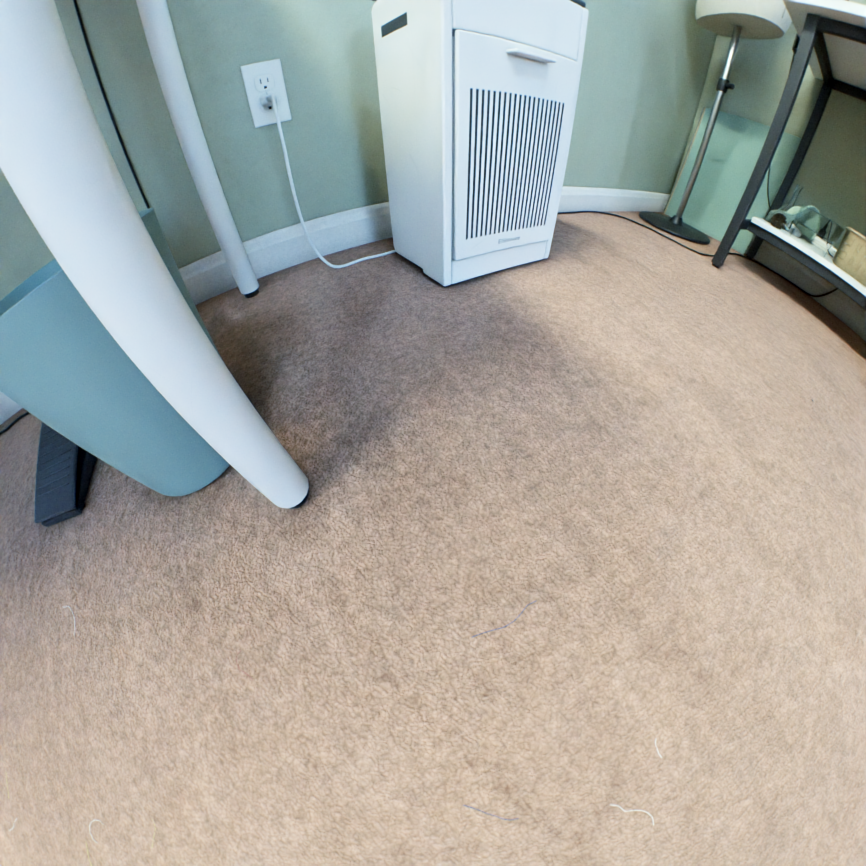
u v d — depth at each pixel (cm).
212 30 20.3
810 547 20.2
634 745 13.8
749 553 21.3
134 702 14.6
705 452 28.7
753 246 73.4
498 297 47.2
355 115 42.5
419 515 26.2
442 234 40.9
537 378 35.8
